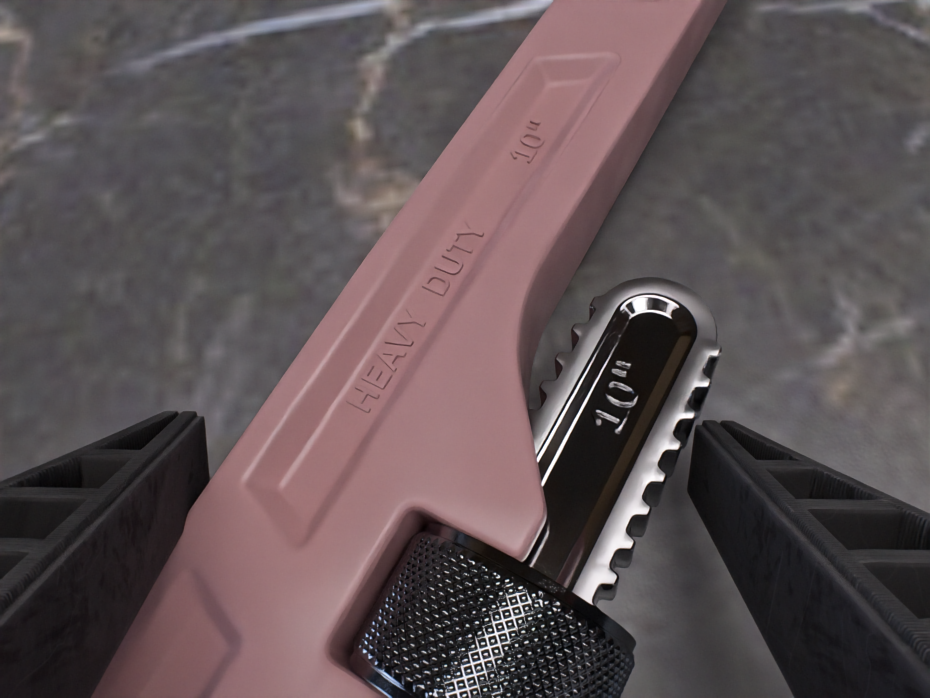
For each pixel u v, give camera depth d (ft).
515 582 0.257
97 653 0.226
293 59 0.474
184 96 0.466
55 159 0.451
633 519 0.293
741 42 0.467
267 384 0.390
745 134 0.440
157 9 0.495
